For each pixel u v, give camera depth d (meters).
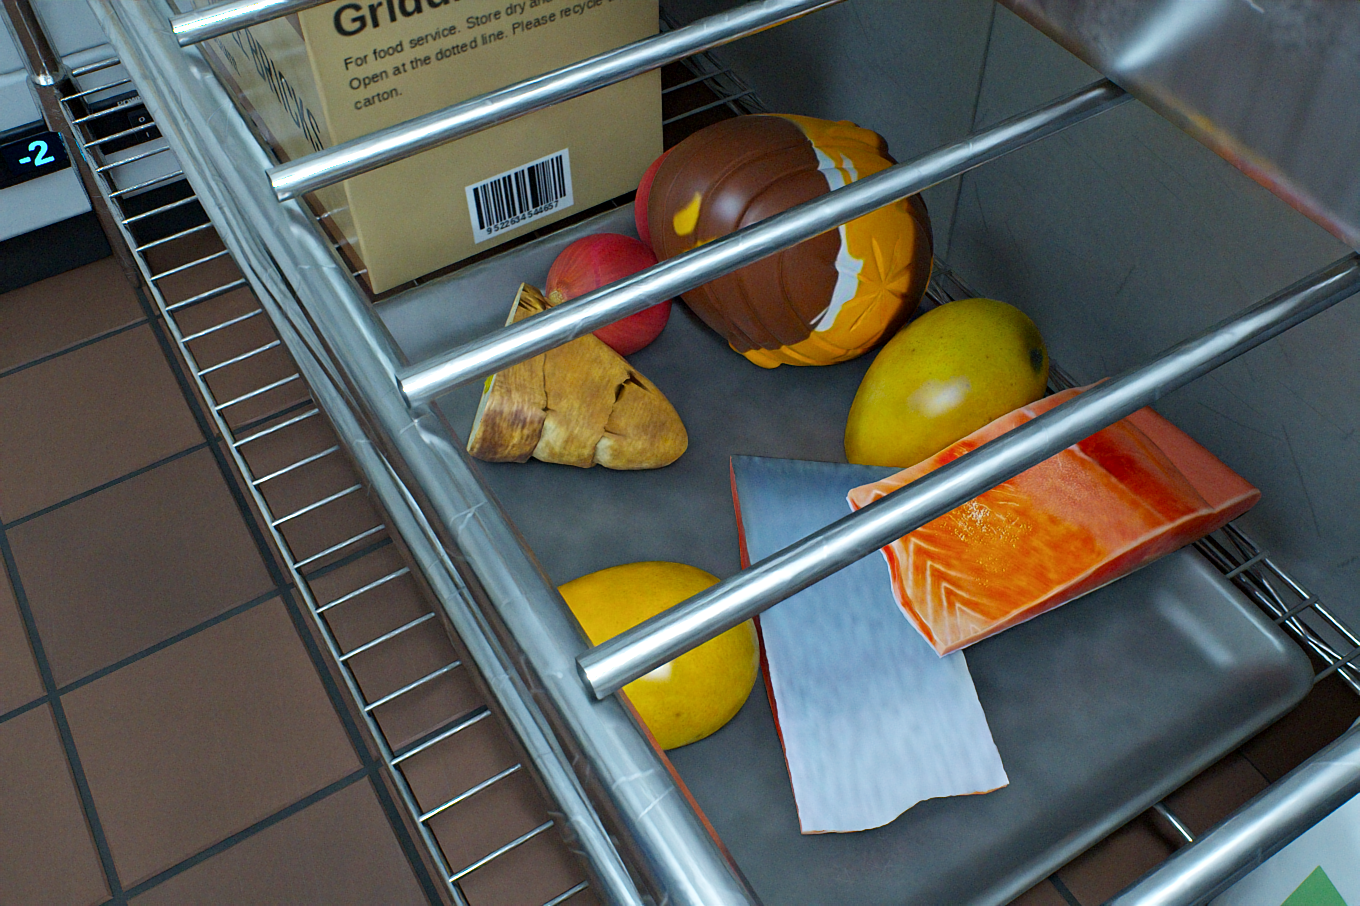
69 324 1.053
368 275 0.768
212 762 0.799
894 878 0.543
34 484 0.945
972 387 0.622
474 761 0.798
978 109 0.765
